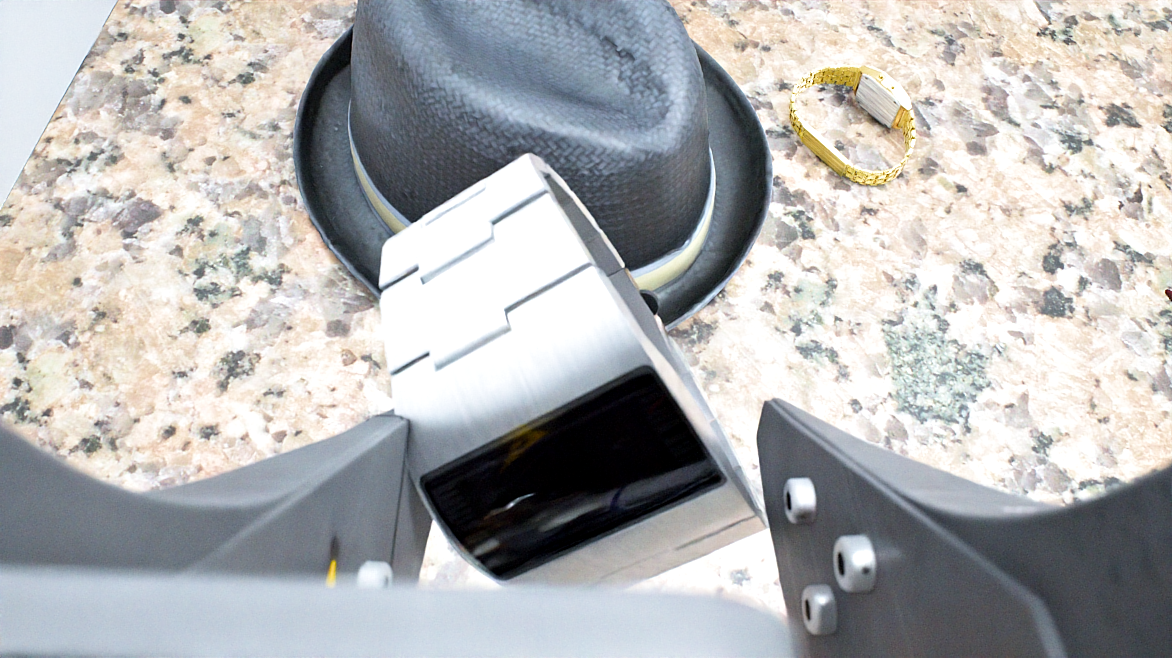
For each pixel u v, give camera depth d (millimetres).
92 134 494
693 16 549
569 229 120
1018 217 498
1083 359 463
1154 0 574
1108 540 53
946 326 467
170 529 63
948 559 75
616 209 393
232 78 514
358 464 103
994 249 488
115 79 510
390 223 459
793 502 116
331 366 443
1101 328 471
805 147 511
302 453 102
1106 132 526
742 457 433
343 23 534
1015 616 63
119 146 491
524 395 119
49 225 469
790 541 130
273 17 534
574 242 119
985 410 448
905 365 457
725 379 449
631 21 394
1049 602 60
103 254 463
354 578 104
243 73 516
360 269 453
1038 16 563
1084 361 462
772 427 141
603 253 162
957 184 505
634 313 167
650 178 385
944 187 504
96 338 443
